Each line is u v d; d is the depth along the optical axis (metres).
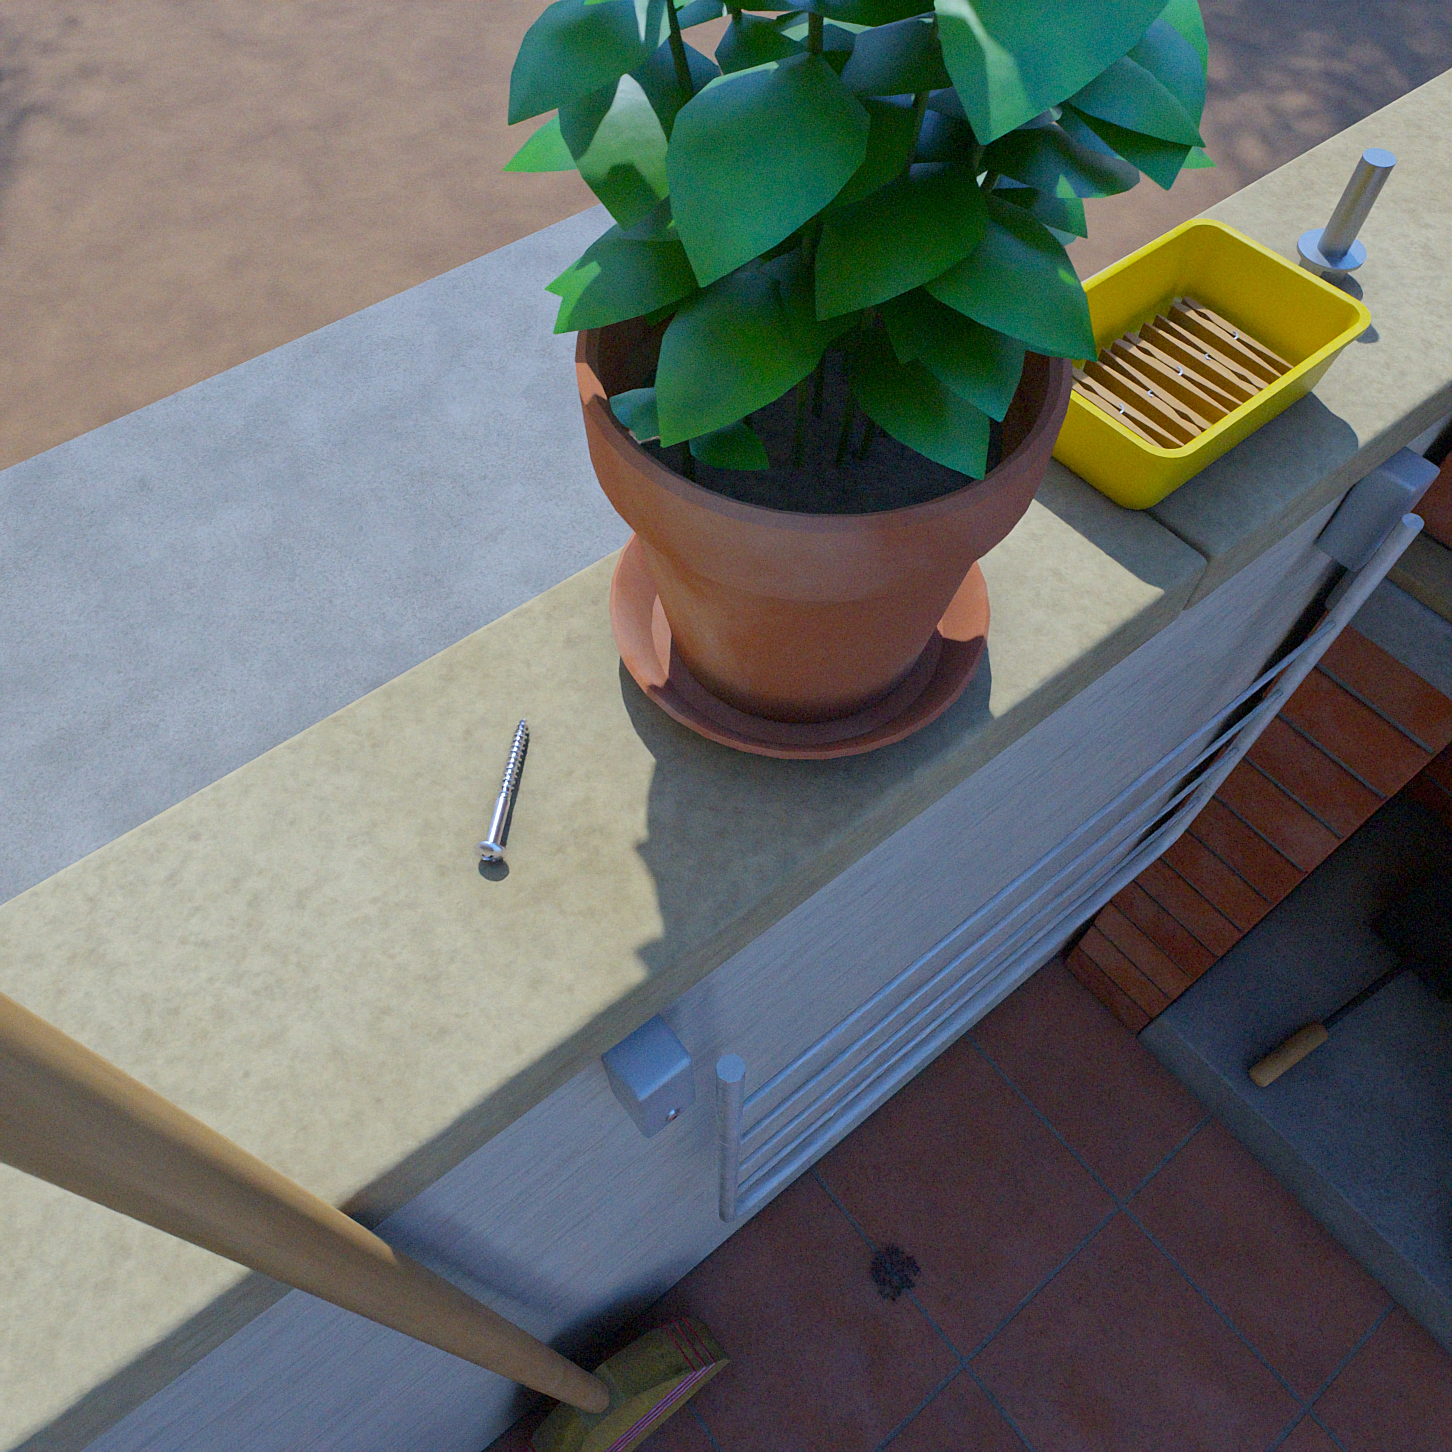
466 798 0.428
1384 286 0.597
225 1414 0.465
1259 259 0.542
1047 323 0.256
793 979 0.583
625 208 0.261
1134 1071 1.330
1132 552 0.496
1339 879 1.367
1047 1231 1.236
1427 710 0.765
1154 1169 1.271
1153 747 0.808
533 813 0.425
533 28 0.245
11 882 1.475
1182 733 0.849
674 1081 0.440
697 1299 1.198
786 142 0.222
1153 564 0.492
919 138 0.264
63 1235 0.345
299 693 1.637
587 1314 0.942
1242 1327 1.187
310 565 1.767
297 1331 0.450
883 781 0.433
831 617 0.357
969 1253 1.224
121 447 1.904
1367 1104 1.223
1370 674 0.787
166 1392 0.399
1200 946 1.136
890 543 0.314
